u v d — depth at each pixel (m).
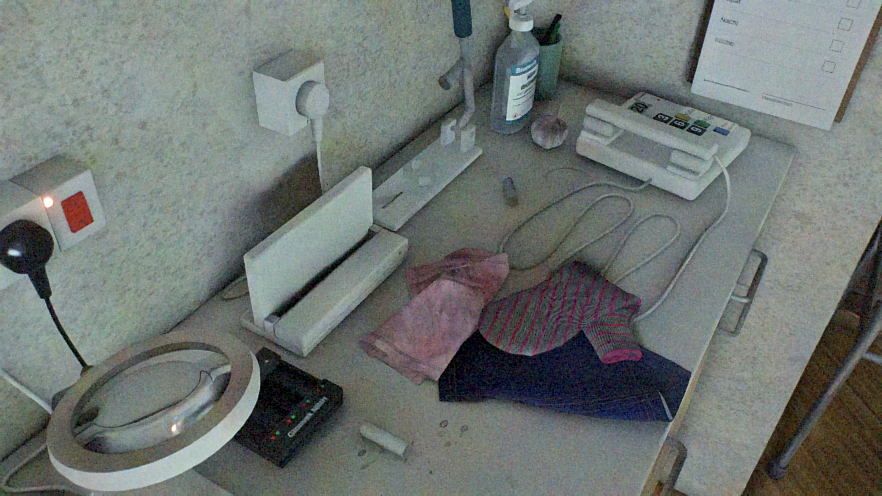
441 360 0.776
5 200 0.564
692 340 0.826
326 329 0.804
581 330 0.823
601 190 1.048
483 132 1.161
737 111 1.184
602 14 1.215
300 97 0.787
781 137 1.169
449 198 1.020
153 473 0.393
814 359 2.057
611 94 1.276
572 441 0.715
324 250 0.842
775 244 1.270
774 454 1.807
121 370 0.475
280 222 0.920
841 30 1.037
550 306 0.832
